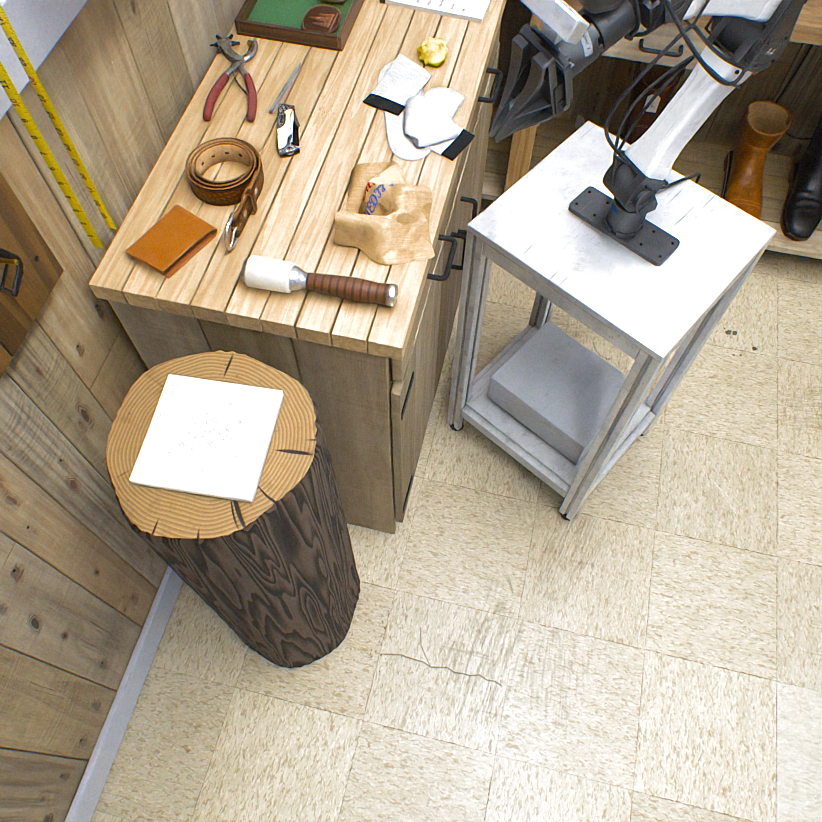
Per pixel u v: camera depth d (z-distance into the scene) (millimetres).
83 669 1435
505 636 1765
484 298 1521
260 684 1709
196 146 1276
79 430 1241
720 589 1823
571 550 1867
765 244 1323
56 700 1354
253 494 982
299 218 1200
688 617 1790
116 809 1587
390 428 1376
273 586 1195
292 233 1184
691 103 1108
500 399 1860
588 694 1705
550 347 1858
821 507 1927
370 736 1659
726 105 2269
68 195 1000
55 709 1357
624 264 1291
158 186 1230
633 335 1220
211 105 1306
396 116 1309
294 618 1393
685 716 1684
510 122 928
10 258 893
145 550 1600
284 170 1250
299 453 1022
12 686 1203
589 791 1610
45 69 976
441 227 1336
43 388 1118
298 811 1588
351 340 1096
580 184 1381
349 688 1707
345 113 1317
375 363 1167
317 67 1376
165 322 1211
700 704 1696
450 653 1746
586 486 1693
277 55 1392
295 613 1373
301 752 1642
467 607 1797
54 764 1402
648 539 1882
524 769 1629
